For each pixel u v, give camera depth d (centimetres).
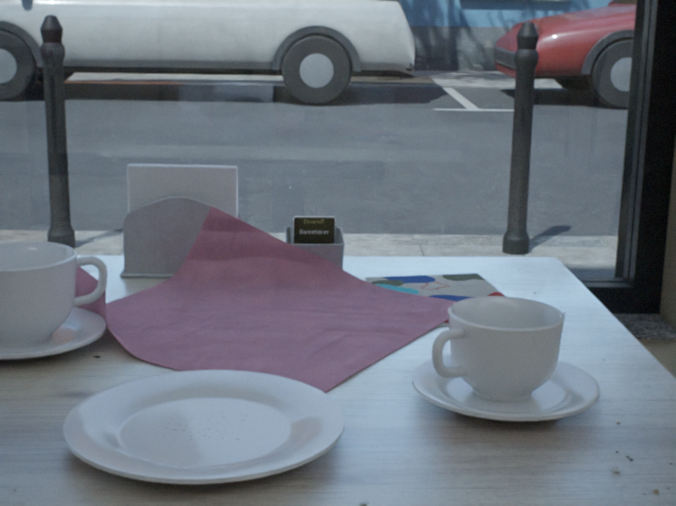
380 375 87.5
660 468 71.4
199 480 65.2
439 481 69.0
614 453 73.6
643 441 75.6
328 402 77.4
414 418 79.0
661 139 163.4
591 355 93.1
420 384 81.2
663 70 160.9
